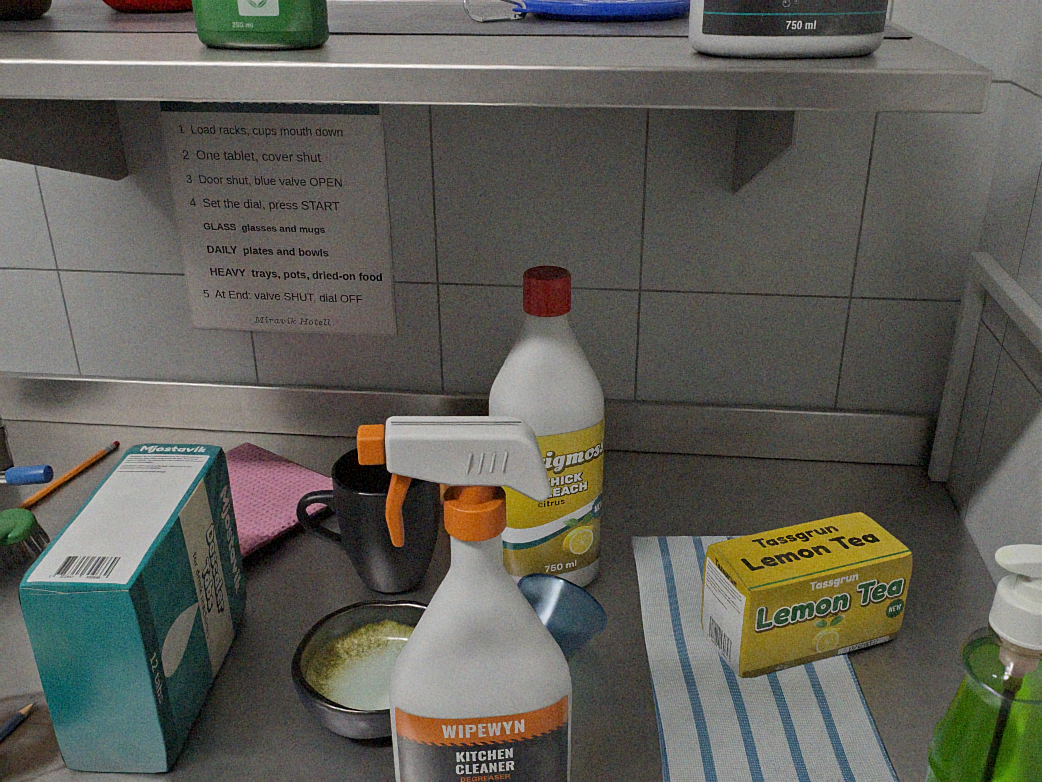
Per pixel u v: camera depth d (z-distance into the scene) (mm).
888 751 668
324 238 986
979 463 890
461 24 695
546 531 786
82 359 1079
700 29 544
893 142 889
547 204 948
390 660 735
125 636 603
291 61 543
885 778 642
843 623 736
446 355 1028
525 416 742
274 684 728
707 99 525
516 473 514
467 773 576
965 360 920
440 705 556
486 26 683
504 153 932
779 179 914
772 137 642
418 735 566
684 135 907
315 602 814
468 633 544
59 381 1076
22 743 677
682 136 907
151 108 951
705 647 758
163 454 729
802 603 713
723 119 897
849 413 991
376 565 793
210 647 719
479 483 514
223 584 744
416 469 507
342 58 552
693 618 789
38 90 563
